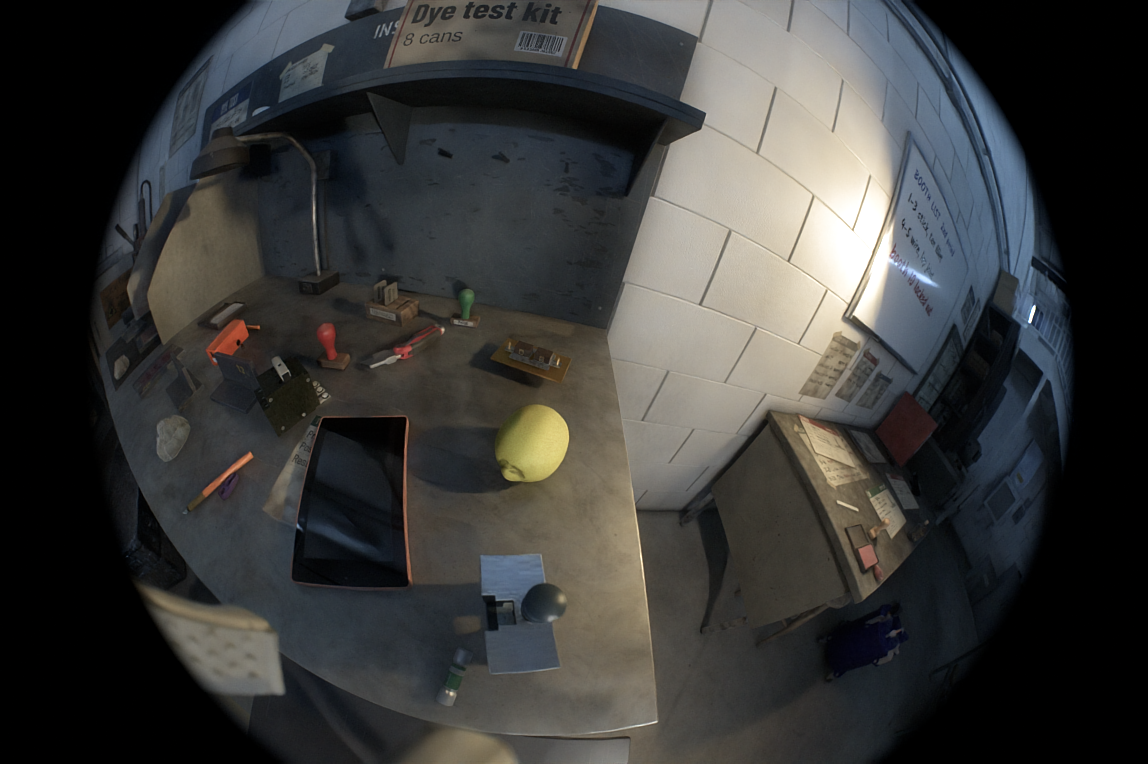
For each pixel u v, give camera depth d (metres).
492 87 0.255
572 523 0.262
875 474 0.668
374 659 0.095
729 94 0.336
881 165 0.329
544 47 0.210
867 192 0.394
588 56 0.298
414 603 0.151
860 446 0.779
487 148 0.407
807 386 0.797
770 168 0.424
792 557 0.553
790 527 0.609
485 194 0.463
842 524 0.457
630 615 0.189
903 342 0.665
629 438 0.910
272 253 0.444
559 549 0.235
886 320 0.613
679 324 0.667
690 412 0.847
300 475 0.187
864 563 0.336
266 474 0.163
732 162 0.431
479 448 0.308
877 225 0.442
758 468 0.836
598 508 0.284
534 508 0.266
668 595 0.895
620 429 0.396
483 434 0.326
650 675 0.139
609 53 0.292
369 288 0.545
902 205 0.368
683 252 0.561
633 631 0.176
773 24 0.182
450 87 0.246
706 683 0.547
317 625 0.091
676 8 0.214
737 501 0.889
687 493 1.165
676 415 0.853
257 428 0.192
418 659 0.112
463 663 0.117
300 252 0.466
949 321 0.581
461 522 0.230
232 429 0.166
